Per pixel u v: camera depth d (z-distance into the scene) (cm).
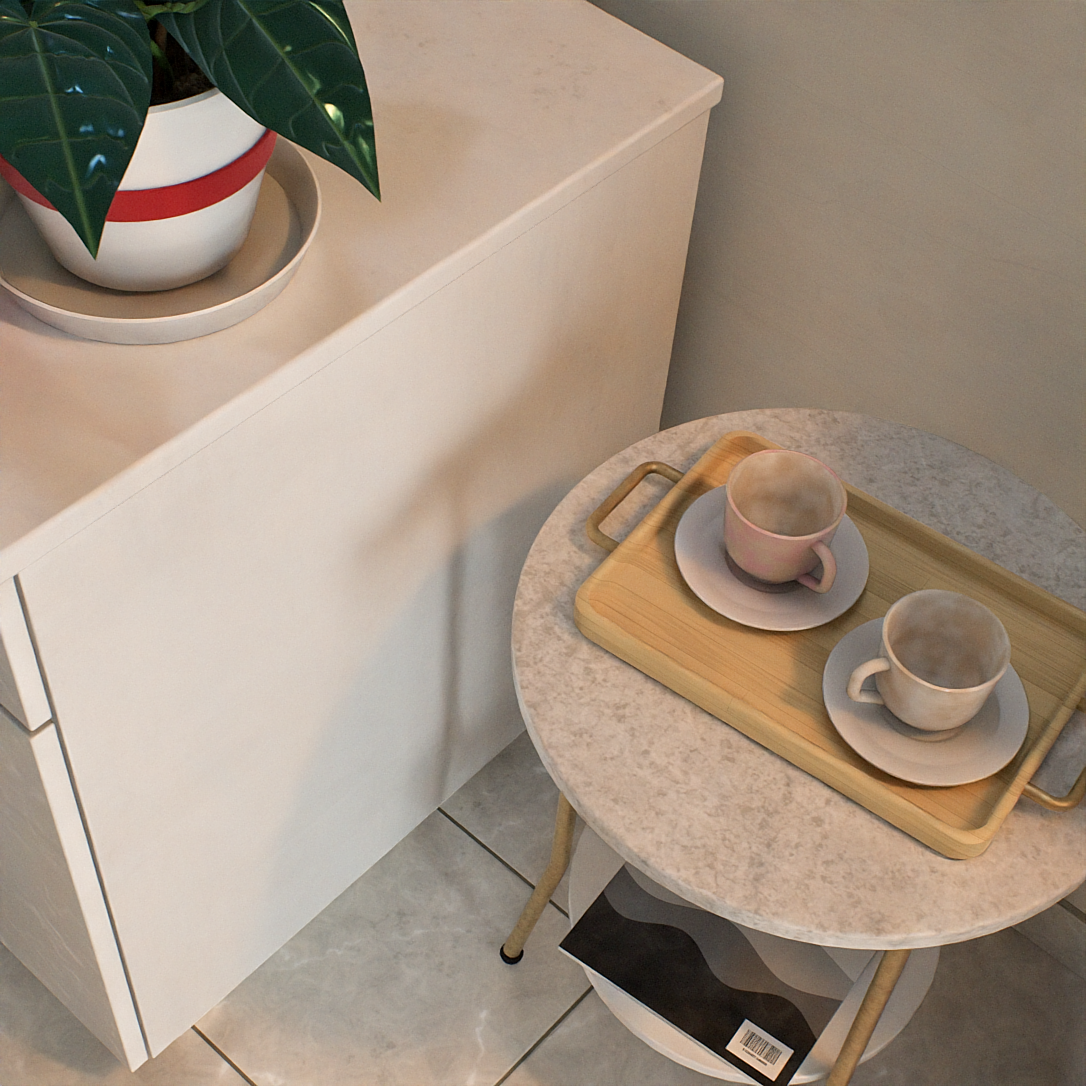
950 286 123.8
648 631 112.0
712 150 132.2
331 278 105.3
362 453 113.3
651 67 121.5
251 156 96.4
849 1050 125.2
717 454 119.9
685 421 153.4
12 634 95.8
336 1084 147.8
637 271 129.1
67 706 103.5
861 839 103.9
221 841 129.1
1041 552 119.5
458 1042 151.0
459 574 134.8
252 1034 150.1
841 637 112.8
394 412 113.5
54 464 94.3
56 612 97.4
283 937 148.4
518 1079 149.3
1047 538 120.4
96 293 102.3
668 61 122.1
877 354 132.6
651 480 121.2
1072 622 113.5
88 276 101.0
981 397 127.8
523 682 109.4
